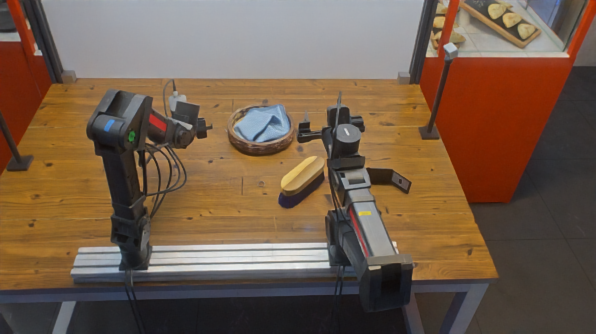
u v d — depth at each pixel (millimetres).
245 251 1287
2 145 2257
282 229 1390
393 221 1427
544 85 2208
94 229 1365
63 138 1640
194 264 1251
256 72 1926
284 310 2185
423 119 1791
